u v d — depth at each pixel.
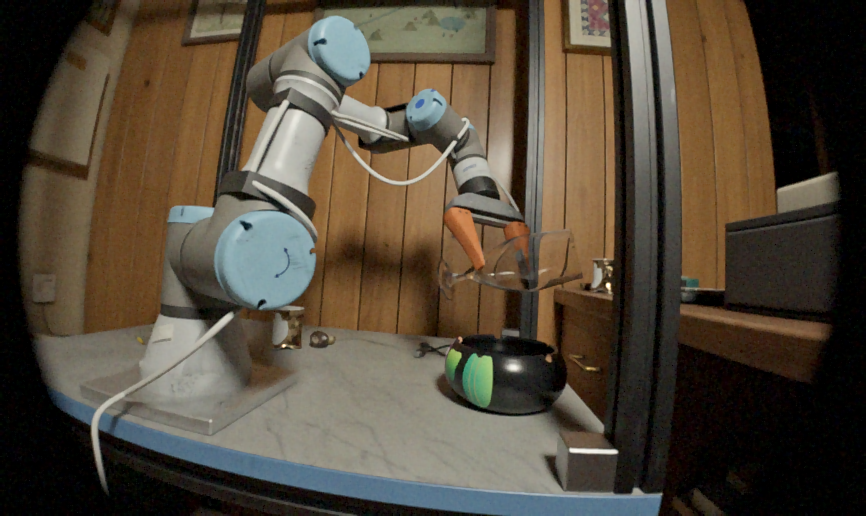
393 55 1.051
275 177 0.330
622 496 0.251
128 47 1.169
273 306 0.308
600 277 0.781
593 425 0.387
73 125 0.930
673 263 0.262
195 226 0.353
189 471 0.308
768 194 0.947
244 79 0.951
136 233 1.098
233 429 0.323
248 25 0.971
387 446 0.323
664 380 0.255
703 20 1.007
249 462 0.284
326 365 0.570
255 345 0.657
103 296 1.086
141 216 1.097
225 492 0.293
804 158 6.123
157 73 1.143
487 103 1.037
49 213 0.946
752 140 0.964
